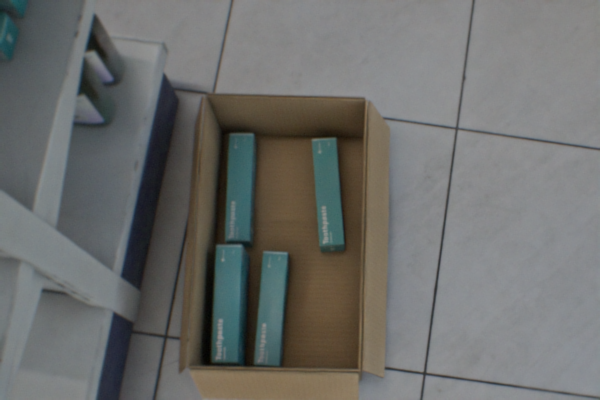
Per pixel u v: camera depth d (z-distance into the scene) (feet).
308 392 4.325
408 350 4.665
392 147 4.898
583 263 4.804
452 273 4.762
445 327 4.699
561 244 4.821
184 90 4.918
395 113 4.940
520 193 4.873
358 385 4.234
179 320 4.648
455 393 4.628
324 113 4.545
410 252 4.777
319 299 4.688
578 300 4.760
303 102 4.410
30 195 3.181
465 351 4.677
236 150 4.682
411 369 4.645
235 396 4.376
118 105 4.367
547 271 4.786
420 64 5.008
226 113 4.562
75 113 4.145
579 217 4.858
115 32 4.974
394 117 4.935
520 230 4.828
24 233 3.084
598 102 5.005
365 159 4.323
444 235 4.805
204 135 4.325
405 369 4.644
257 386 4.249
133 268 4.484
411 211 4.825
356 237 4.767
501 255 4.794
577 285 4.777
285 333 4.644
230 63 4.963
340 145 4.872
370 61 5.000
